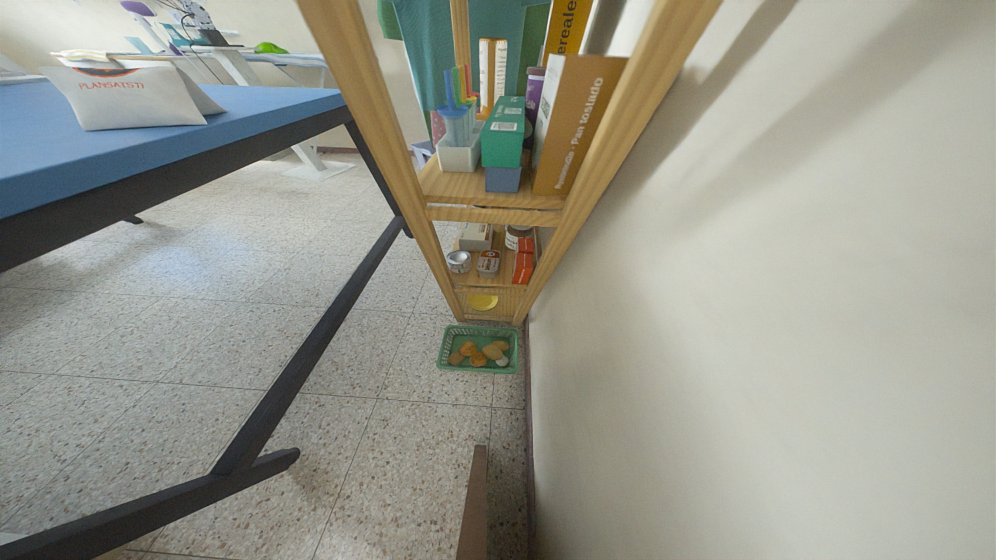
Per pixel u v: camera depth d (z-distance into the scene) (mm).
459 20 460
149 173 312
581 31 351
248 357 806
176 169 337
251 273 1096
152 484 572
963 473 66
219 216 1442
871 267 86
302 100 537
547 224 326
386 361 807
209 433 648
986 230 66
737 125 142
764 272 120
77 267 1099
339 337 869
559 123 229
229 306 958
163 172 325
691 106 180
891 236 82
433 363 806
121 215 292
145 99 327
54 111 407
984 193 67
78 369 764
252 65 1694
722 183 148
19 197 225
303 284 1054
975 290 67
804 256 105
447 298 657
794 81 115
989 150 67
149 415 676
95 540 295
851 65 96
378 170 889
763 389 115
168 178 330
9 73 642
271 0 1385
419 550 507
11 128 329
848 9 99
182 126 357
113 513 321
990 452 63
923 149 77
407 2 532
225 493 443
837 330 93
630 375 223
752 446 118
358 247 1254
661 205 203
